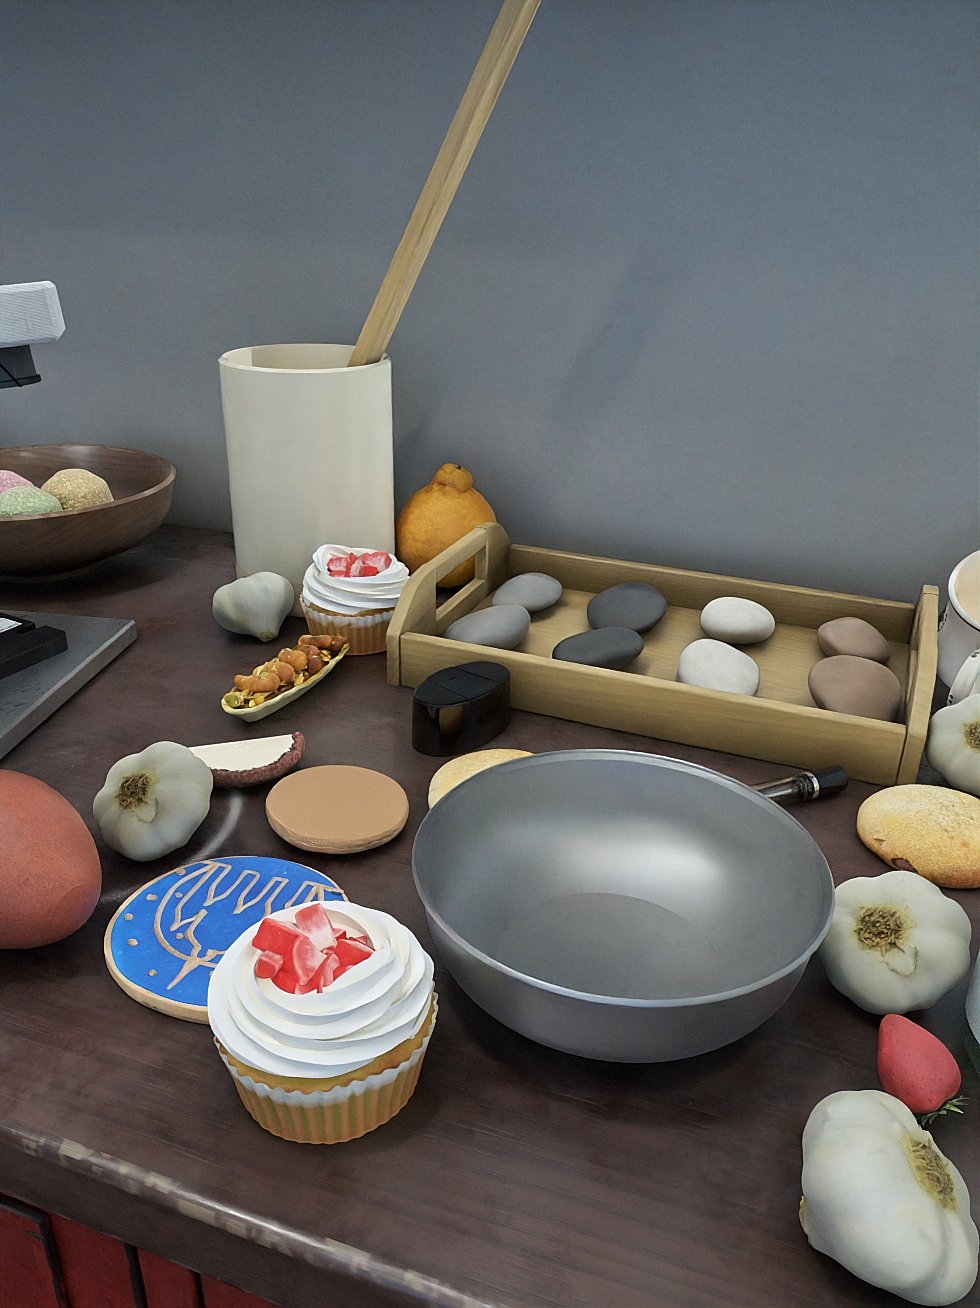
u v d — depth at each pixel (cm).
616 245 63.0
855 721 46.9
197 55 67.4
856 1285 25.9
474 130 53.3
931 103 54.7
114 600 66.1
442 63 62.4
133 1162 28.7
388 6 62.2
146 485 75.9
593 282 64.3
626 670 56.6
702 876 38.8
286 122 67.1
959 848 40.6
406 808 43.4
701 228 61.0
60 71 71.2
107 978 35.2
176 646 59.9
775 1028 33.7
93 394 81.0
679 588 64.7
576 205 62.9
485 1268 26.1
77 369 80.6
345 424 59.6
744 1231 27.2
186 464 80.5
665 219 61.5
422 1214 27.4
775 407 63.5
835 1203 24.5
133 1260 33.9
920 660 47.7
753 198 59.4
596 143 61.1
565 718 52.6
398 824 42.3
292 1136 29.3
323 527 61.6
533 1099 30.9
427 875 34.8
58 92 71.9
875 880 35.3
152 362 77.9
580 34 59.2
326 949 30.1
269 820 42.2
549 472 70.3
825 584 66.7
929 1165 25.3
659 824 40.1
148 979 34.1
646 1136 29.8
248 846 42.3
